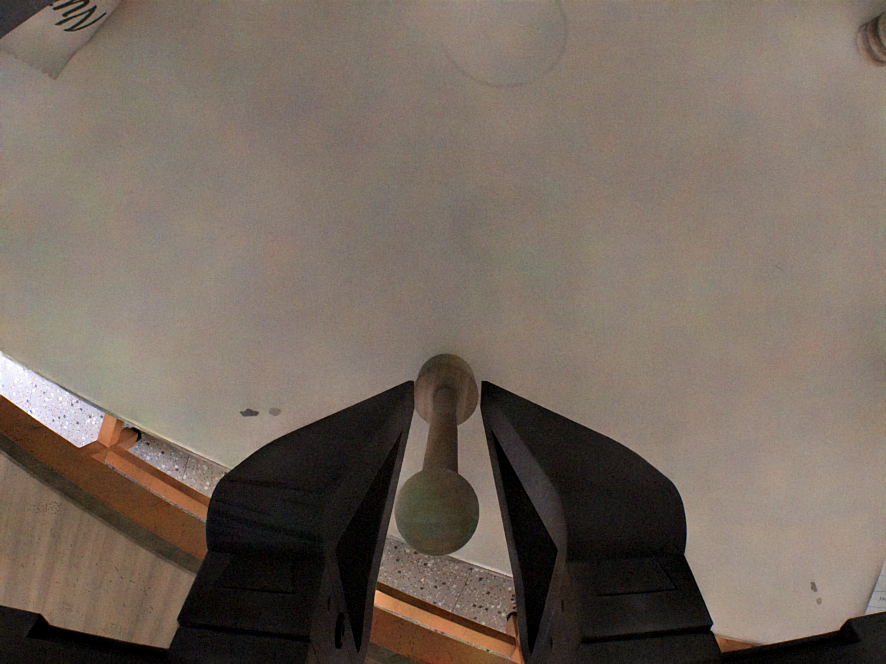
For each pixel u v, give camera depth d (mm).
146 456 1096
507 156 165
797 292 169
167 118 164
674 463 173
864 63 162
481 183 166
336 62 163
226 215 167
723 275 168
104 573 243
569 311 169
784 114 164
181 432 173
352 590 94
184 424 172
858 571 178
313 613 60
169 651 53
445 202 167
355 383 171
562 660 66
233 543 67
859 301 169
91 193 166
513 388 171
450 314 169
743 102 163
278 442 88
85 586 244
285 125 164
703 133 164
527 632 91
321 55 163
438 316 169
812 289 169
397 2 161
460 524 61
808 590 178
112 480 280
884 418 173
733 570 177
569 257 168
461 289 169
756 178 166
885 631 53
